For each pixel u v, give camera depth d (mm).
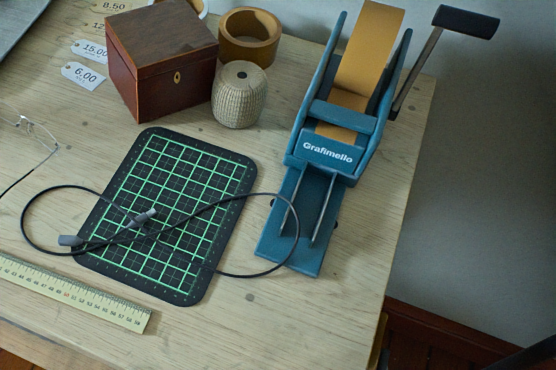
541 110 759
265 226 613
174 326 559
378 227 626
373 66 595
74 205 642
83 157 682
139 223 610
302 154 635
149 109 692
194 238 614
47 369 1199
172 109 714
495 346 1301
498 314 1209
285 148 691
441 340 1383
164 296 574
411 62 785
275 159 681
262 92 661
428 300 1285
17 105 731
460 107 812
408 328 1406
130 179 659
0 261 595
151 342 550
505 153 845
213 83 678
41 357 1206
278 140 698
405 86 601
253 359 540
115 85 743
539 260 1009
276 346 548
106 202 641
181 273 589
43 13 839
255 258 603
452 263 1129
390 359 1407
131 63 633
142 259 599
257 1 813
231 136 702
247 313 567
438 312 1310
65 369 1191
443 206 1002
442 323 1325
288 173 654
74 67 770
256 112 682
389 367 1396
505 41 701
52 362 1199
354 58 599
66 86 751
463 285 1176
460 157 890
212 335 554
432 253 1131
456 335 1331
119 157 682
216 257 600
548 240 958
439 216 1028
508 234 988
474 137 845
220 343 549
